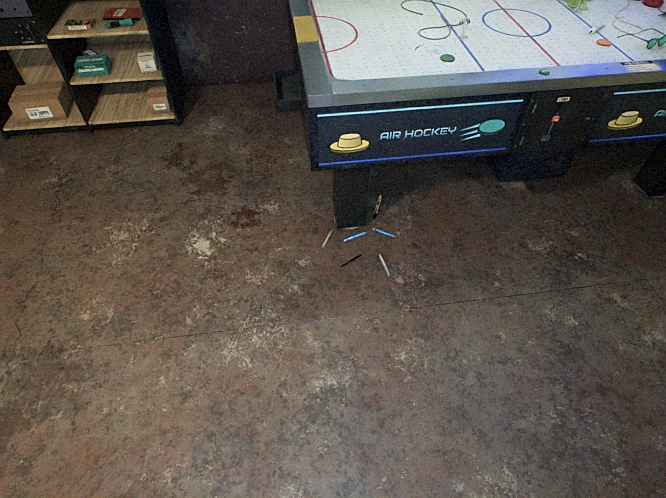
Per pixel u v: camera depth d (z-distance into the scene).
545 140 1.952
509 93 1.746
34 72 2.961
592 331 1.882
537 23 2.119
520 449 1.563
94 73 2.602
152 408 1.651
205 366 1.764
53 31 2.394
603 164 2.639
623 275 2.083
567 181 2.533
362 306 1.958
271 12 2.906
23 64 2.912
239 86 3.214
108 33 2.393
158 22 2.580
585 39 2.006
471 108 1.772
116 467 1.515
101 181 2.505
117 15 2.508
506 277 2.071
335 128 1.749
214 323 1.895
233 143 2.753
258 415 1.636
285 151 2.702
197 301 1.969
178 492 1.466
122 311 1.932
